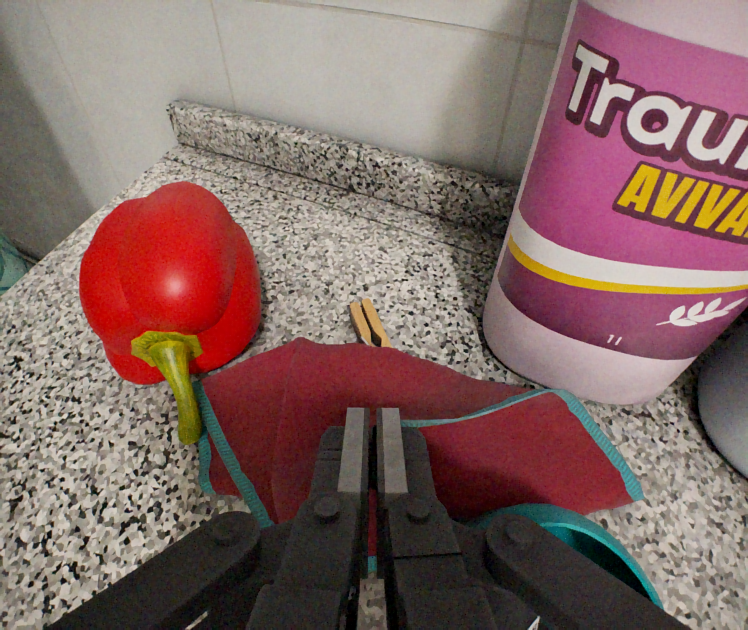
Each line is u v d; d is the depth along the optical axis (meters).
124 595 0.059
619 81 0.099
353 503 0.079
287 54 0.249
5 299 0.225
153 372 0.174
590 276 0.137
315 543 0.070
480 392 0.156
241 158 0.305
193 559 0.066
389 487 0.085
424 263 0.241
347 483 0.086
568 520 0.108
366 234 0.257
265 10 0.235
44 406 0.185
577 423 0.163
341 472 0.089
